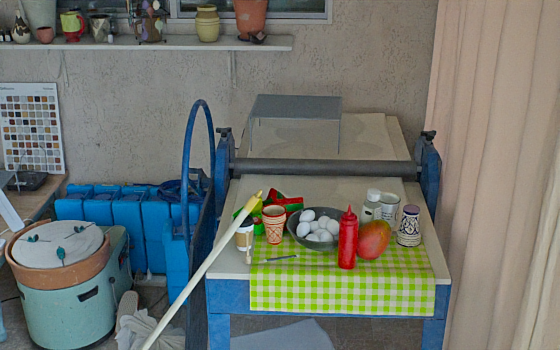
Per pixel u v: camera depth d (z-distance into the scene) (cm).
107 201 315.8
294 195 223.2
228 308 189.4
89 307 268.5
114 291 280.3
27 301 264.1
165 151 334.6
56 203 315.4
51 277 253.4
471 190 212.9
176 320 297.2
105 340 281.6
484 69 194.4
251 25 286.1
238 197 222.1
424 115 318.6
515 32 165.7
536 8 160.1
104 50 311.1
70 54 312.9
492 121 178.8
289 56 308.2
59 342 269.7
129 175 342.1
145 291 317.8
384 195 204.4
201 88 317.6
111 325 284.4
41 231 278.6
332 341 283.7
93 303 269.6
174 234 289.7
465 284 205.2
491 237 192.5
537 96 148.6
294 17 300.4
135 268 330.4
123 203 314.2
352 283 178.4
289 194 223.7
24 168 333.0
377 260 186.3
